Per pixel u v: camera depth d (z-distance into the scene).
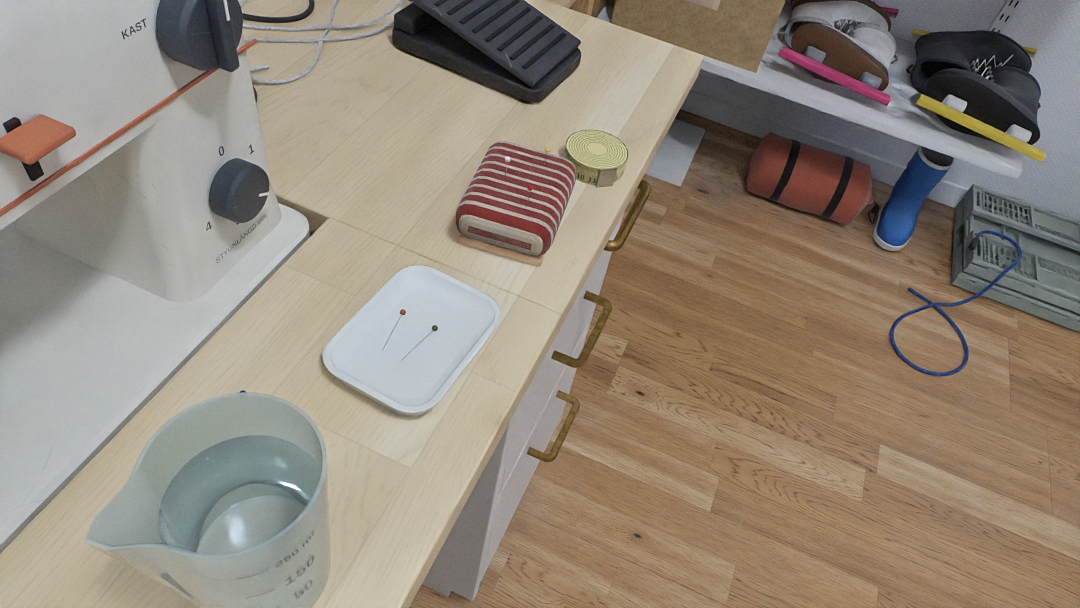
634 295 1.529
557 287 0.499
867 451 1.358
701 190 1.790
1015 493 1.346
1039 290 1.612
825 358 1.493
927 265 1.731
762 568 1.179
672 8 1.450
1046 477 1.380
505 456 0.740
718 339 1.484
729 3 1.404
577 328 0.909
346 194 0.528
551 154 0.536
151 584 0.340
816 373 1.463
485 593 1.090
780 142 1.721
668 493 1.242
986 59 1.522
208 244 0.442
